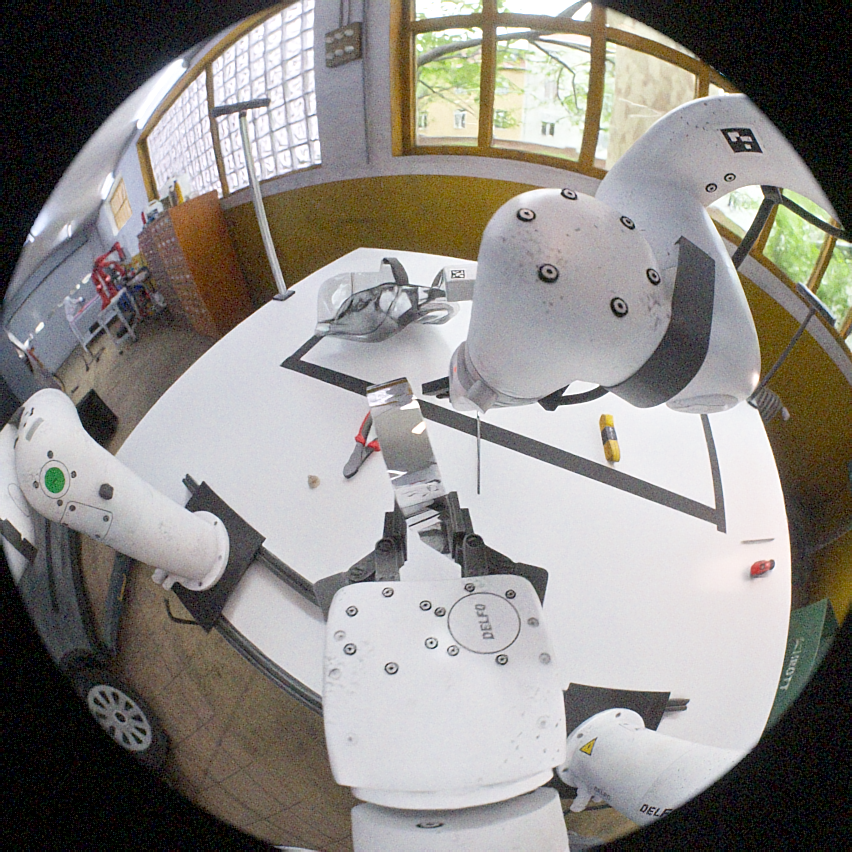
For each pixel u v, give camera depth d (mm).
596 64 341
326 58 483
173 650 698
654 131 51
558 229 70
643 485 396
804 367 638
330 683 71
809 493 954
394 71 610
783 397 851
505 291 80
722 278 65
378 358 575
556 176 861
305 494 389
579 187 856
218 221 1562
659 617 262
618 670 227
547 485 403
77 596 442
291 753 523
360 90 703
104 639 464
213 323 2053
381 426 140
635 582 301
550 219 71
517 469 420
